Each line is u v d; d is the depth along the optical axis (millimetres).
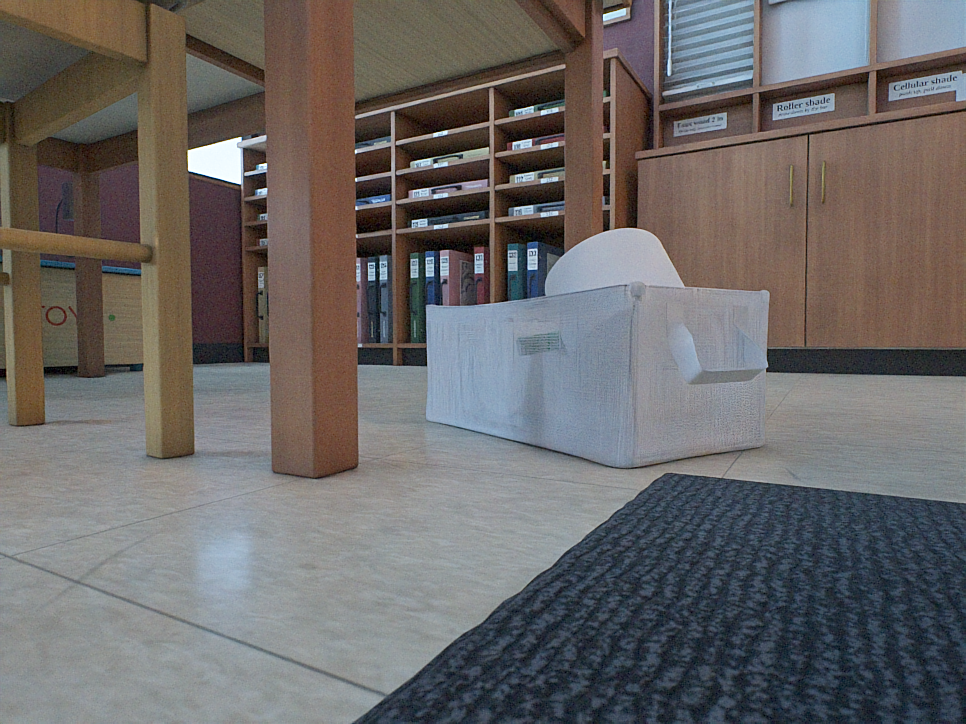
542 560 316
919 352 1862
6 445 670
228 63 1123
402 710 178
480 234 2676
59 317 2040
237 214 3144
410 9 969
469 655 209
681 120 2428
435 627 242
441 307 816
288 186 502
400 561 315
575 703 182
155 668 213
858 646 215
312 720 183
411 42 1076
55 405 1085
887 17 2094
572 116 1075
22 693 198
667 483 458
